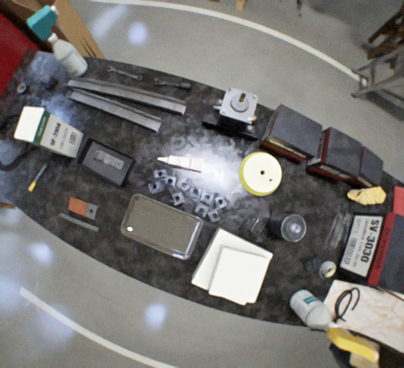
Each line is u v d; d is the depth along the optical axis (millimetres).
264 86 1710
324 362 1419
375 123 1686
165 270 615
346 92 1719
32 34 797
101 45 1776
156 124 661
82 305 1500
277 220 556
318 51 1773
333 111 1691
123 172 645
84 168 650
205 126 661
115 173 644
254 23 1803
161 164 650
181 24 1795
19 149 660
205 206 622
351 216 630
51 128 487
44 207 635
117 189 642
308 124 556
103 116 669
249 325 1488
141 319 1495
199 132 661
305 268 612
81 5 1871
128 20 1815
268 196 639
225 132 661
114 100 675
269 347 1454
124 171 645
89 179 645
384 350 1229
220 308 600
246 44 1764
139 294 1522
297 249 620
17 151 659
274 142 586
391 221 424
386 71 1765
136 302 1514
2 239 1554
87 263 1547
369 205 634
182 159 630
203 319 1498
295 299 569
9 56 717
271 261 617
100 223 630
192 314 1504
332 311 589
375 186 540
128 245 623
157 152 654
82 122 668
